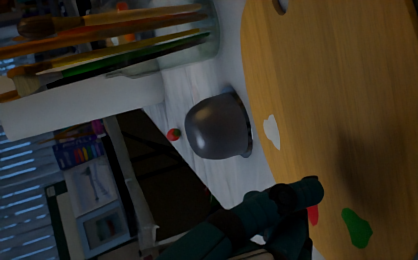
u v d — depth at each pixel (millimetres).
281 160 379
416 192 230
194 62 562
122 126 3158
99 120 2621
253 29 359
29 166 2954
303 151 336
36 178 2913
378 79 234
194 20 447
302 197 225
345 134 277
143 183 2878
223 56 458
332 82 274
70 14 2873
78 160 2803
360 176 275
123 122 3181
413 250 245
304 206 229
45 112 719
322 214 336
